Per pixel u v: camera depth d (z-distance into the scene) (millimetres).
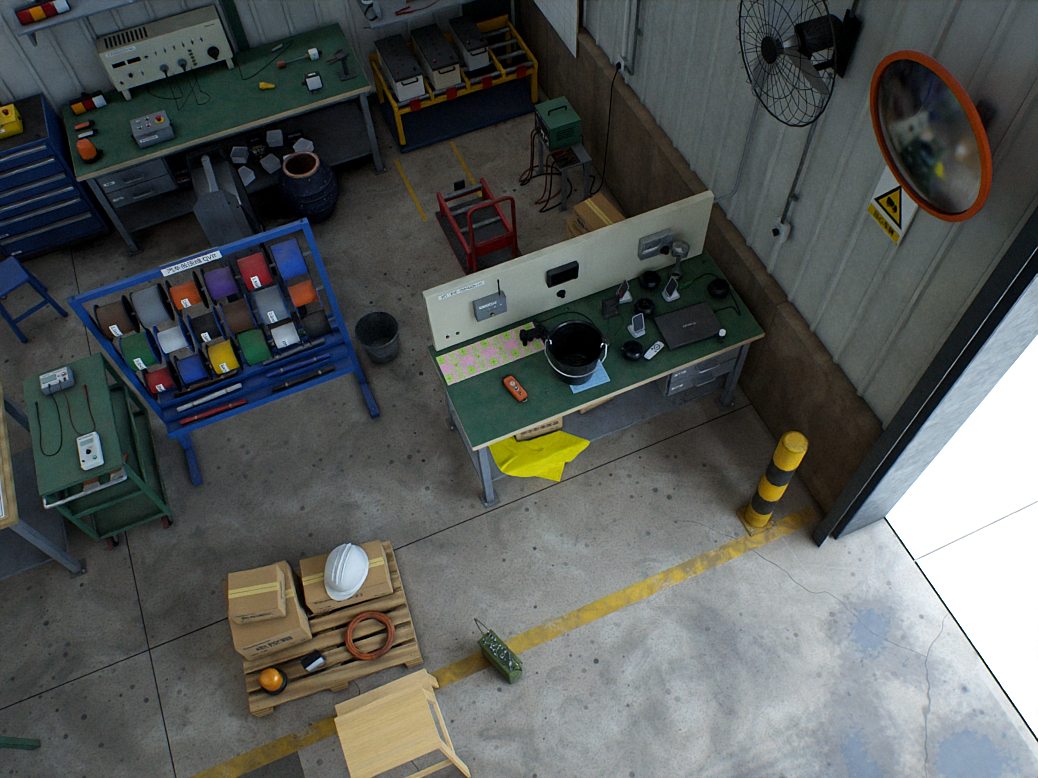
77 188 6128
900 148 3116
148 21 5921
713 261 5173
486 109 7150
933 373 3511
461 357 4871
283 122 6888
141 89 6162
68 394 4846
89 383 4879
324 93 6066
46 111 5905
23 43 5689
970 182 2868
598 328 4621
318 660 4598
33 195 6028
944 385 3658
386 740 4030
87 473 4583
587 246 4682
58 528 5128
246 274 4478
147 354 4618
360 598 4843
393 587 4929
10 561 5028
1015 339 3452
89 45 5884
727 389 5458
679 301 5028
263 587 4517
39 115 5836
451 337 4851
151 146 5851
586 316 4987
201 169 5808
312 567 4797
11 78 5841
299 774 4557
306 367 5224
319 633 4827
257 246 5590
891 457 4245
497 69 6805
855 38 3509
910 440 4040
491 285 4615
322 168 6240
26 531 4633
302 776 4551
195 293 4455
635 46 5406
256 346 4959
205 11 5928
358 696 4450
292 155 6255
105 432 4710
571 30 6131
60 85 6025
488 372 4818
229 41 6116
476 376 4807
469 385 4778
